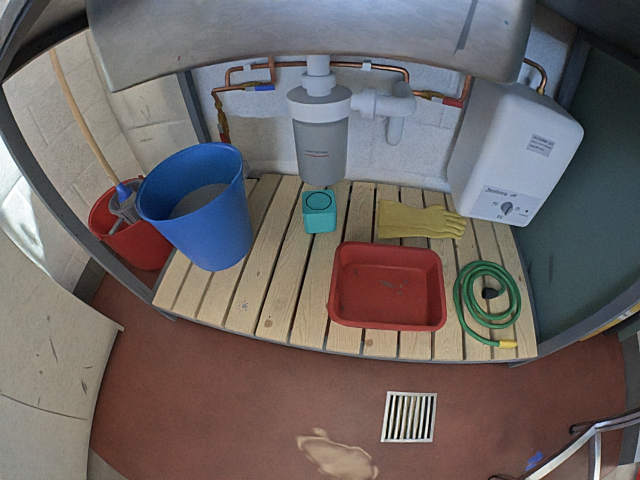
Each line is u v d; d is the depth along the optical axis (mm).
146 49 148
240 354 673
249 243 690
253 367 650
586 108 346
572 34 259
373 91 385
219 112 694
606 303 302
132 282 527
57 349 368
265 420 557
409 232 727
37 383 256
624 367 438
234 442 510
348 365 655
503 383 571
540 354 467
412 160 787
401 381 618
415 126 685
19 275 267
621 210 275
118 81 173
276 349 685
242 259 686
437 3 106
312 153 470
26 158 185
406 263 642
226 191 473
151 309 748
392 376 629
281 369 649
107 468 350
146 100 693
